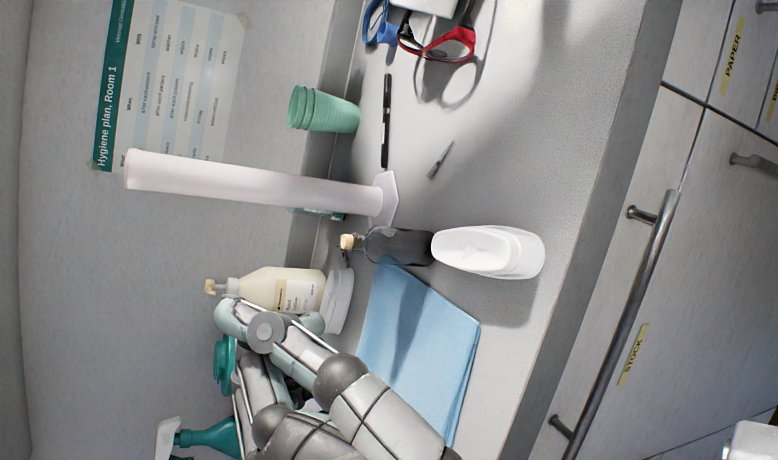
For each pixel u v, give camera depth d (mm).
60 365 731
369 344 551
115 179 688
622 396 439
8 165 574
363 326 574
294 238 827
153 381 814
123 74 647
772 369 642
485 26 418
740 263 467
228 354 698
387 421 160
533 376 322
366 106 683
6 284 606
